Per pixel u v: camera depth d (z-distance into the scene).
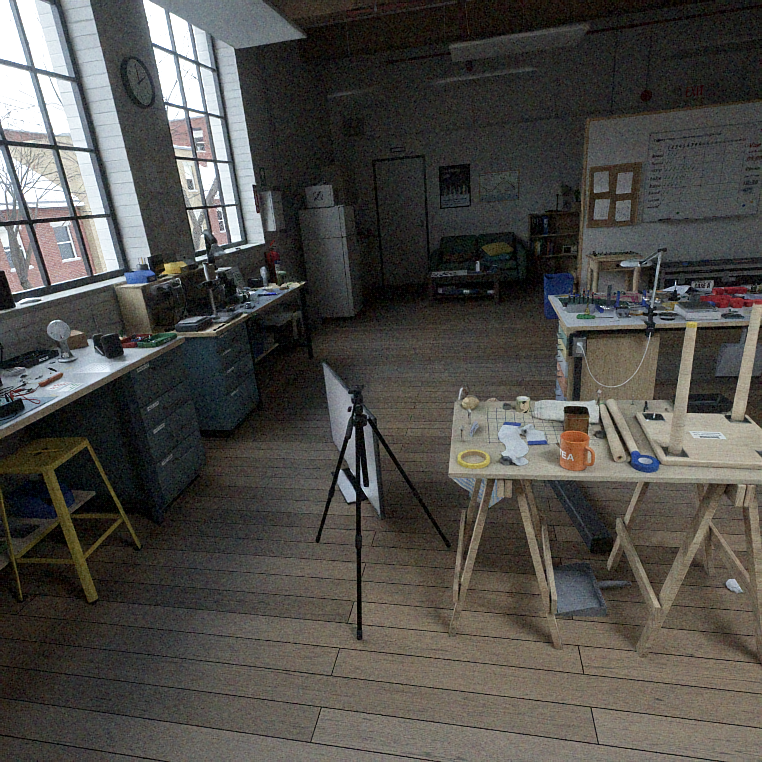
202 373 3.496
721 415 1.721
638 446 1.616
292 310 6.543
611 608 1.941
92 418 2.620
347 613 2.027
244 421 3.899
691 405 1.784
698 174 5.223
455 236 8.281
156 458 2.665
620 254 5.366
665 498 2.555
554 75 7.441
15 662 1.945
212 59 5.118
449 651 1.822
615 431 1.667
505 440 1.716
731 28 6.870
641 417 1.757
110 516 2.460
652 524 2.377
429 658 1.802
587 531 2.251
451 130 7.950
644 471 1.474
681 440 1.493
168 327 3.595
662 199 5.365
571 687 1.656
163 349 2.681
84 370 2.388
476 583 2.120
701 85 7.101
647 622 1.726
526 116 7.694
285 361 5.298
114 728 1.660
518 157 7.912
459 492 2.759
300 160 6.890
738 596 1.945
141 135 3.695
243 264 5.228
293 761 1.513
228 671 1.823
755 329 1.565
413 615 1.989
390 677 1.745
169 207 4.007
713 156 5.144
